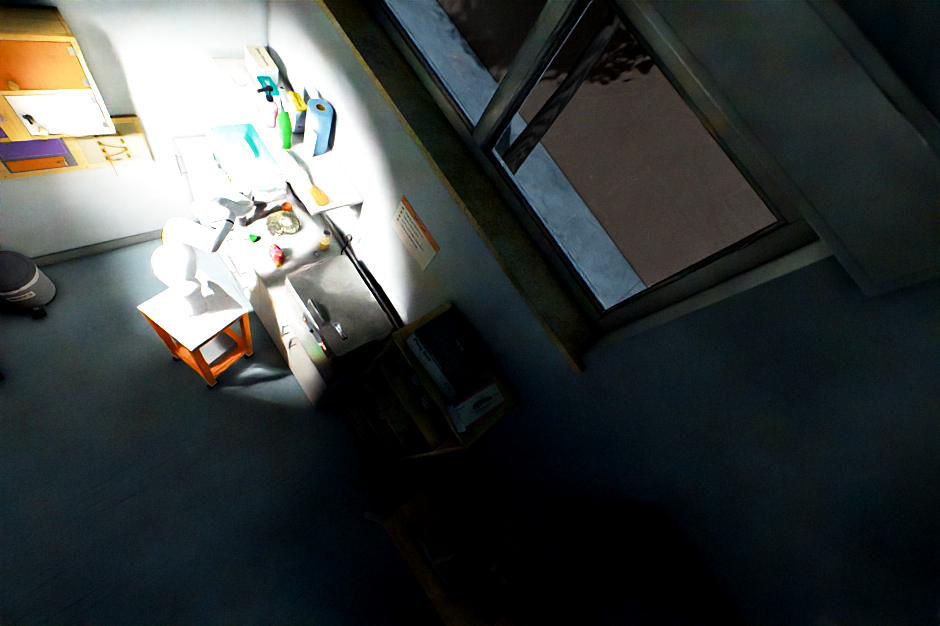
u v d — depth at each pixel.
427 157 1.311
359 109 1.532
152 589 1.860
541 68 1.095
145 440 2.073
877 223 0.595
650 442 1.180
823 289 0.714
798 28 0.567
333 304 1.838
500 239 1.294
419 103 1.385
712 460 1.047
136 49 1.545
